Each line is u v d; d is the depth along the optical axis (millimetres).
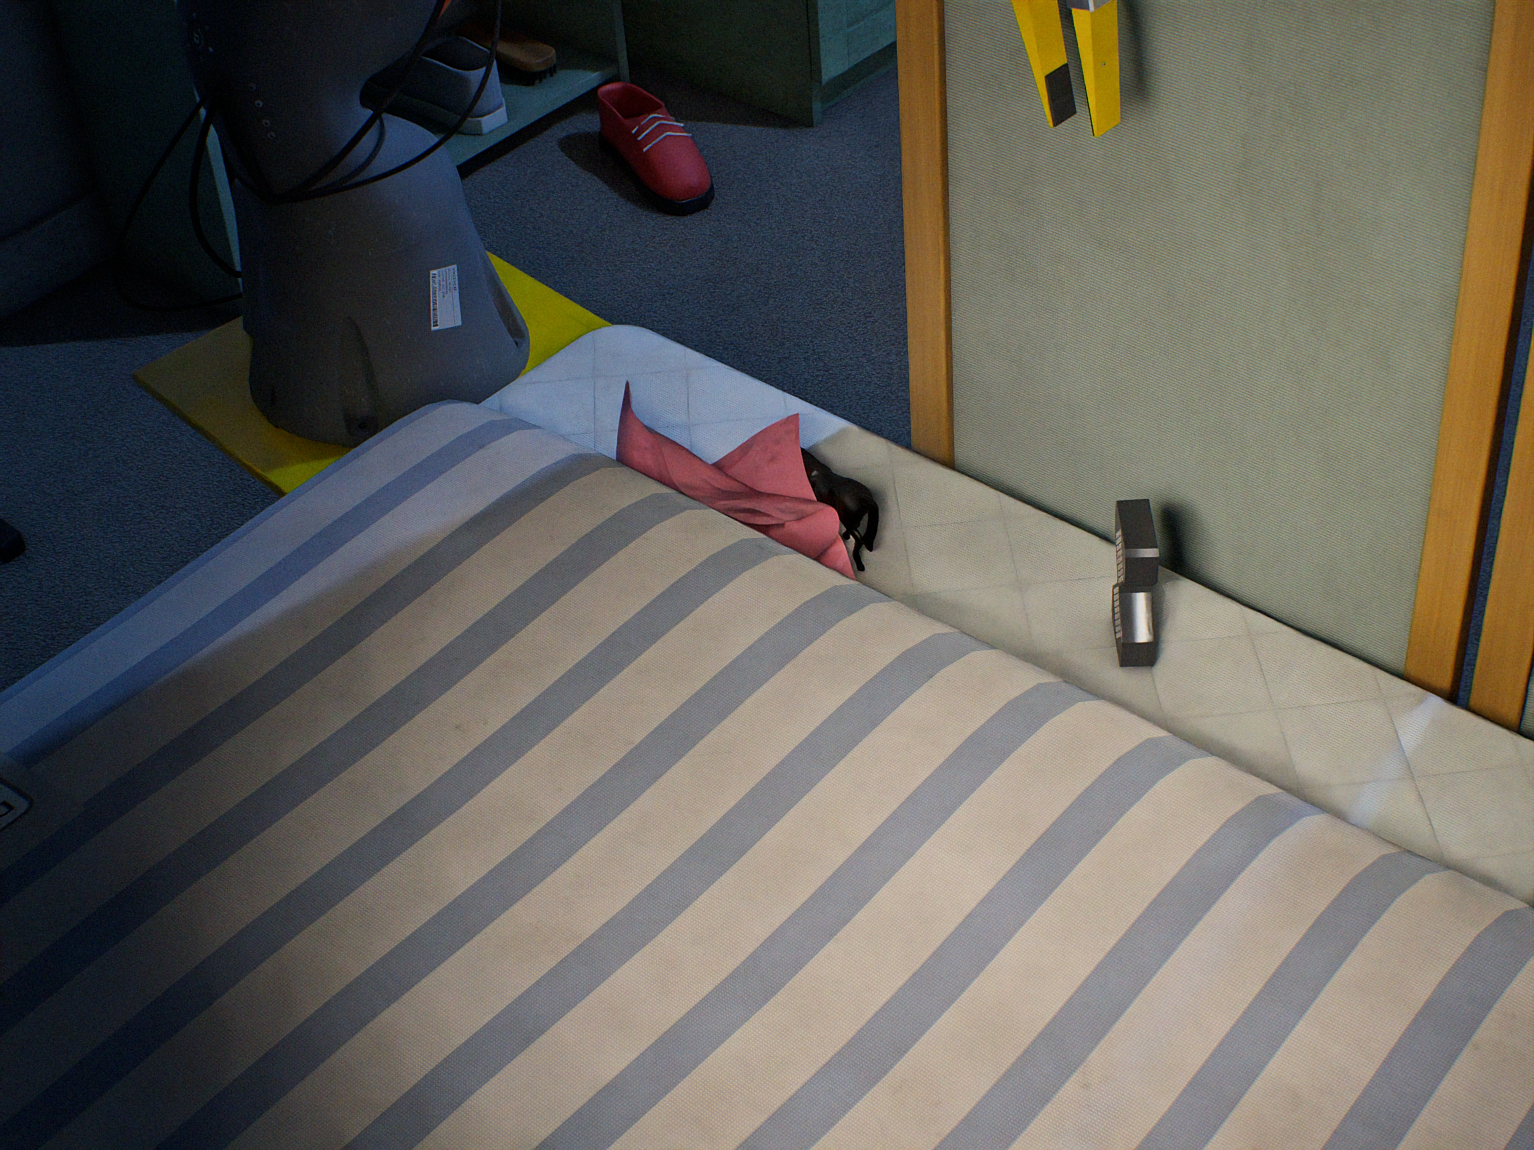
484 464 1503
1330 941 1155
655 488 1478
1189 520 1570
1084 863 1207
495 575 1413
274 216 1778
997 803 1243
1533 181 1235
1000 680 1319
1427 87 1254
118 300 2838
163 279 2860
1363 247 1345
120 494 2529
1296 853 1204
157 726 1326
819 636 1356
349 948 1188
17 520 2503
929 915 1186
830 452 1640
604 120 3006
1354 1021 1115
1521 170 1230
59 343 2772
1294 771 1375
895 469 1621
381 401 1849
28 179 2784
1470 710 1476
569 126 3102
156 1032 1150
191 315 2800
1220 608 1491
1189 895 1186
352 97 1719
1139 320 1501
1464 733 1390
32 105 2744
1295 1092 1085
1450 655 1459
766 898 1201
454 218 1837
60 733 1327
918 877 1206
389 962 1179
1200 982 1140
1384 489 1435
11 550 2441
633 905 1202
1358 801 1353
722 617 1373
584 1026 1141
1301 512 1495
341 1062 1130
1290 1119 1073
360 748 1303
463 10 3228
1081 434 1597
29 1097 1120
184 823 1264
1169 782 1249
